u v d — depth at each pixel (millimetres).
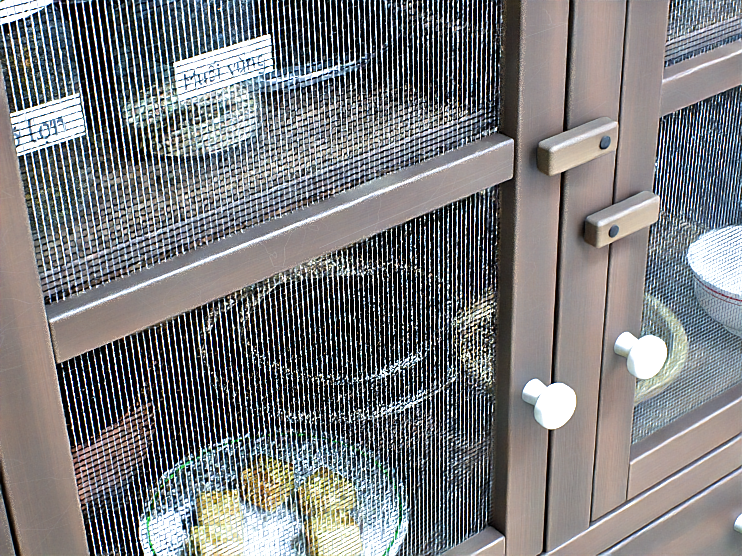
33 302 602
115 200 685
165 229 661
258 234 673
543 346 844
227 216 667
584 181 801
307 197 694
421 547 949
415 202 726
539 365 849
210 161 647
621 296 873
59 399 632
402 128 746
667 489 1006
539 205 787
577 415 895
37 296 602
